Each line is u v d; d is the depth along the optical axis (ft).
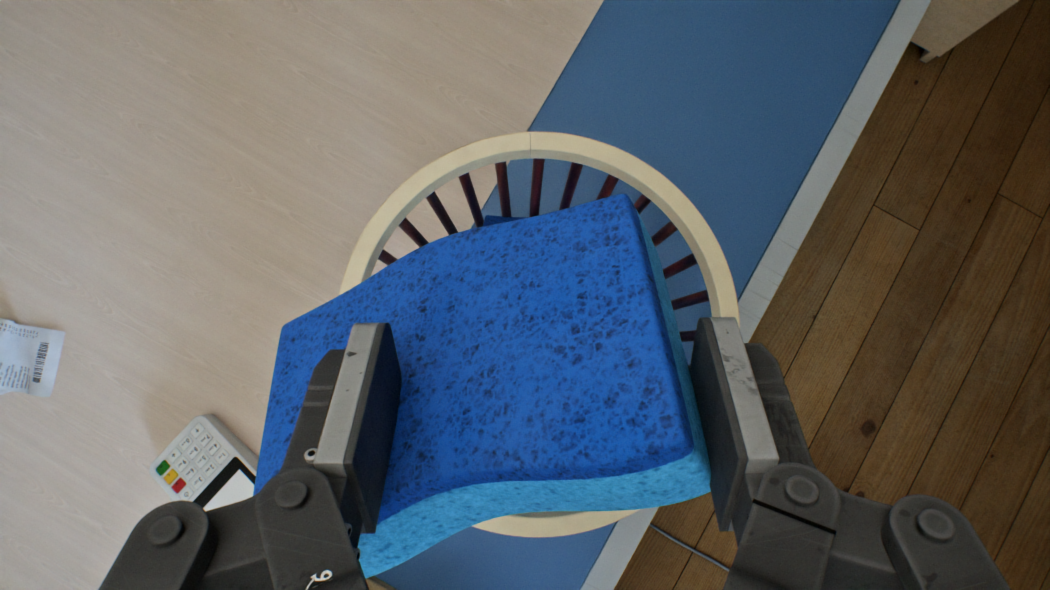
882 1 2.532
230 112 2.463
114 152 2.447
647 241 0.533
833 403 5.137
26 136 2.448
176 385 2.390
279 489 0.367
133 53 2.474
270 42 2.483
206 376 2.394
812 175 2.491
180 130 2.456
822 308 5.188
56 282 2.411
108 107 2.459
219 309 2.411
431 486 0.469
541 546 2.375
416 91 2.476
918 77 5.329
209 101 2.465
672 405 0.417
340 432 0.404
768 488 0.363
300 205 2.441
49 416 2.377
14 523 2.349
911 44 5.348
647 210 2.465
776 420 0.416
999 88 5.330
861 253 5.222
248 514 0.380
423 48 2.488
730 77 2.504
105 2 2.487
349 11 2.495
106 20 2.482
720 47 2.512
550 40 2.496
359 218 2.440
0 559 2.339
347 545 0.347
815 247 5.221
